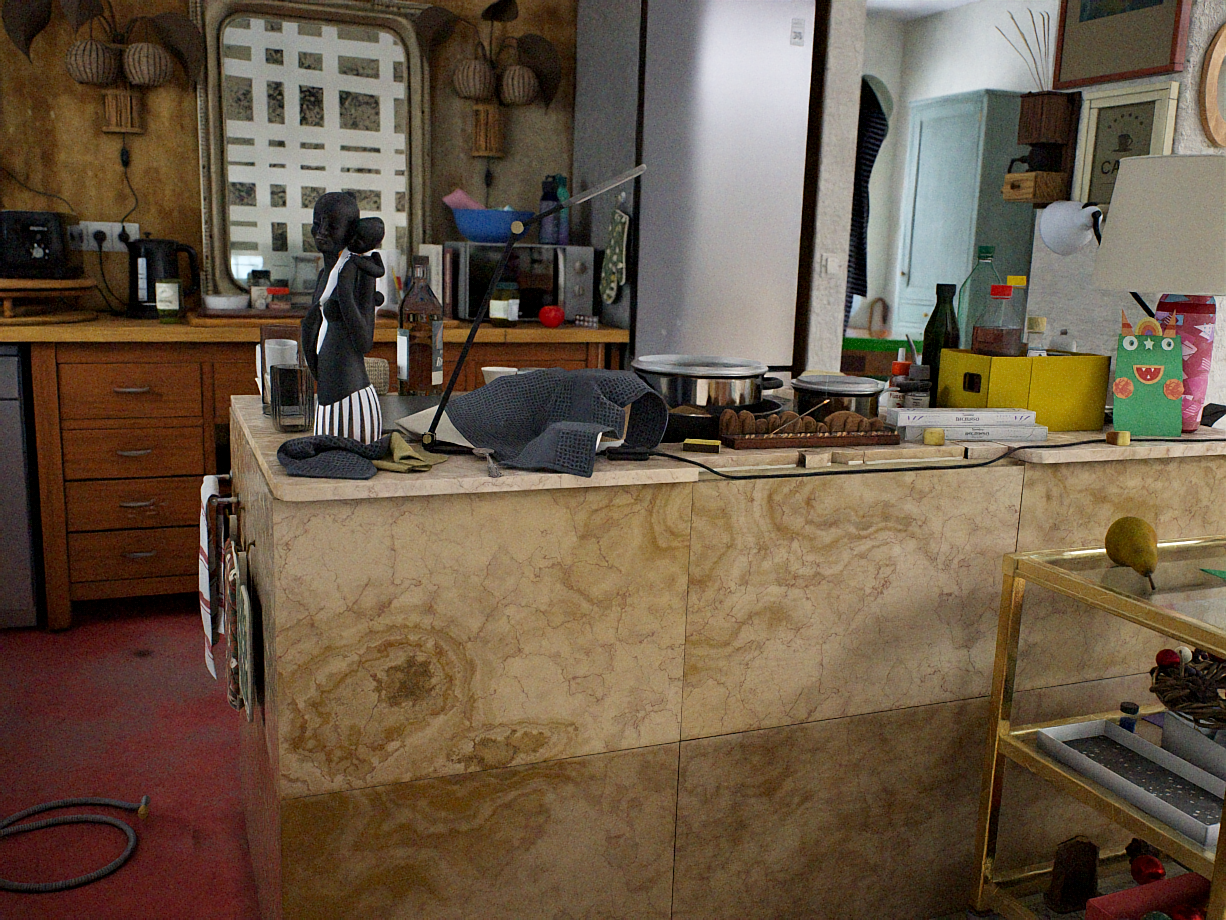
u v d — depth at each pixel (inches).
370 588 56.86
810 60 145.19
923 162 231.24
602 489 60.70
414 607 57.94
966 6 239.92
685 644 64.62
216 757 97.71
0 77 134.75
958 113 220.33
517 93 151.97
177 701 109.07
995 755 69.06
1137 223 77.13
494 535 58.85
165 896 77.03
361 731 58.15
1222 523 79.50
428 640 58.58
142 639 125.26
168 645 123.73
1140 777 63.77
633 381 64.19
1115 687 78.59
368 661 57.56
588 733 63.27
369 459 60.40
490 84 150.48
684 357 80.80
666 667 64.38
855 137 150.75
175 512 128.82
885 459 69.75
